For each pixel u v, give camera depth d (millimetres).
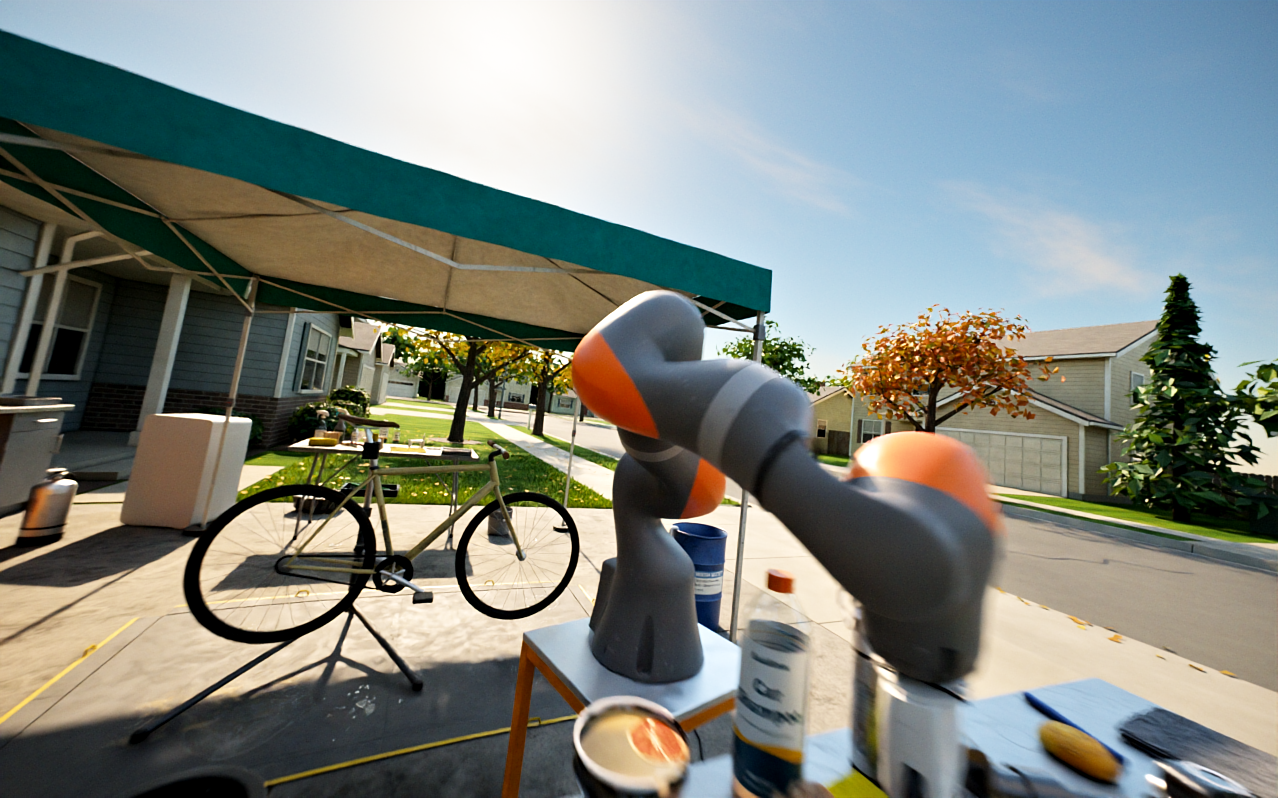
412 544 3906
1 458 3628
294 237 3179
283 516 4302
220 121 1471
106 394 7296
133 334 7446
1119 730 741
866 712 569
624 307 655
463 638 2486
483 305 4456
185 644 2230
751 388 502
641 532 937
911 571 352
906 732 408
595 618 1027
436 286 4101
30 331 6114
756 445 468
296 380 8986
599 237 2006
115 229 2347
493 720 1883
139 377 7452
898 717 412
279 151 1530
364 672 2112
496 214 1818
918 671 397
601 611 1015
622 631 894
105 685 1940
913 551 352
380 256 3713
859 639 586
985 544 366
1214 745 741
